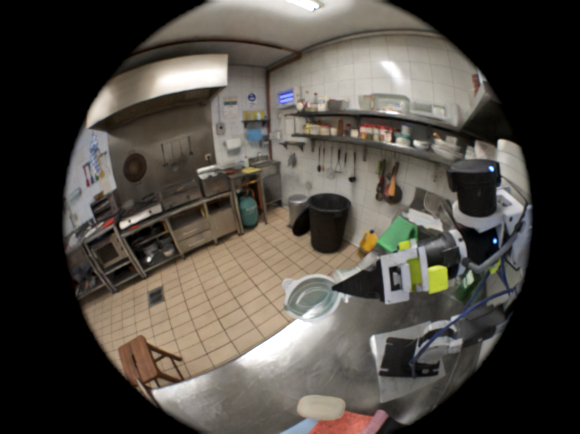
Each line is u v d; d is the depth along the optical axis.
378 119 1.269
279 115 2.203
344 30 0.824
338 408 0.126
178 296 1.319
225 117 2.014
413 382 0.197
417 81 0.789
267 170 2.510
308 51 1.352
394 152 1.249
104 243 0.909
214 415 0.147
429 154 0.860
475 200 0.093
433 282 0.103
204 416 0.132
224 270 1.712
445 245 0.131
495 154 0.217
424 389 0.164
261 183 2.201
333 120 1.648
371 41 0.817
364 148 1.508
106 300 0.882
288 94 1.853
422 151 0.895
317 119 1.800
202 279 1.568
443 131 0.847
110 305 0.862
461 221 0.115
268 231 2.381
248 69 1.819
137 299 1.124
